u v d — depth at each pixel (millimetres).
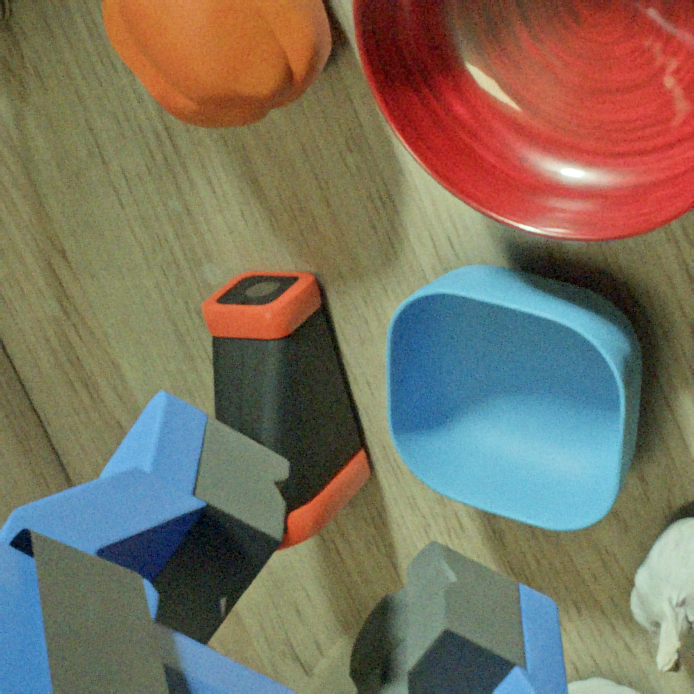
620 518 765
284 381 762
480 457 758
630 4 632
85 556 136
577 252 709
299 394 767
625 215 642
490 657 177
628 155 654
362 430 812
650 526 760
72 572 133
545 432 752
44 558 132
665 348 711
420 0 659
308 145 746
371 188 742
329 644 895
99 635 126
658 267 694
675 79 634
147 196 804
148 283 831
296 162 754
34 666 124
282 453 765
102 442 902
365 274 766
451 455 757
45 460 914
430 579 186
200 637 176
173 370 851
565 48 652
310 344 773
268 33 661
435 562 186
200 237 801
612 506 704
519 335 736
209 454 175
